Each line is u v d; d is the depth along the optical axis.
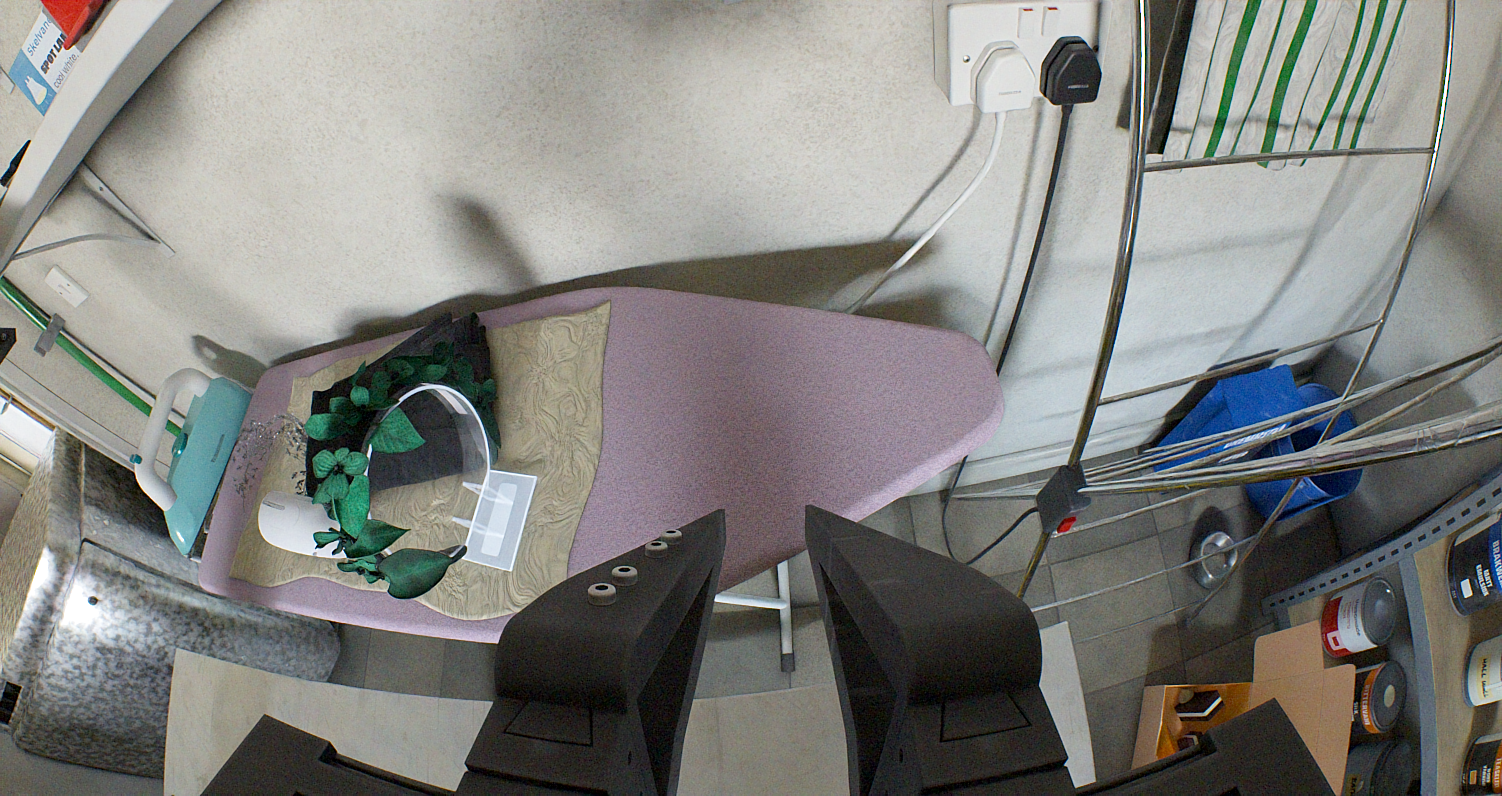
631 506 0.434
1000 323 0.657
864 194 0.500
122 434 0.892
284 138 0.439
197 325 0.694
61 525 0.706
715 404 0.460
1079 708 0.240
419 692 1.261
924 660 0.057
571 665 0.065
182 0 0.155
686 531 0.118
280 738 0.057
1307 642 0.418
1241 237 0.468
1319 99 0.217
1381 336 0.479
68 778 0.599
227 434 0.681
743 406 0.450
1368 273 0.450
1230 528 0.788
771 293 0.627
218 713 0.431
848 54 0.382
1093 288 0.586
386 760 0.364
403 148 0.462
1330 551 0.599
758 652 1.092
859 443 0.399
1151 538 0.879
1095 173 0.441
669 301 0.538
